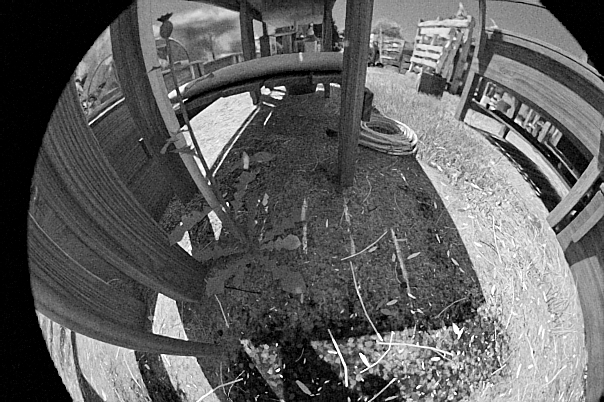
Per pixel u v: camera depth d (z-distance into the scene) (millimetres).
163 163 327
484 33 389
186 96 288
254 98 983
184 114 131
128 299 215
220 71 276
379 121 746
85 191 58
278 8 483
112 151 184
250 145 652
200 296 311
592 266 214
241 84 324
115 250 115
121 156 223
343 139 385
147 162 337
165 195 449
